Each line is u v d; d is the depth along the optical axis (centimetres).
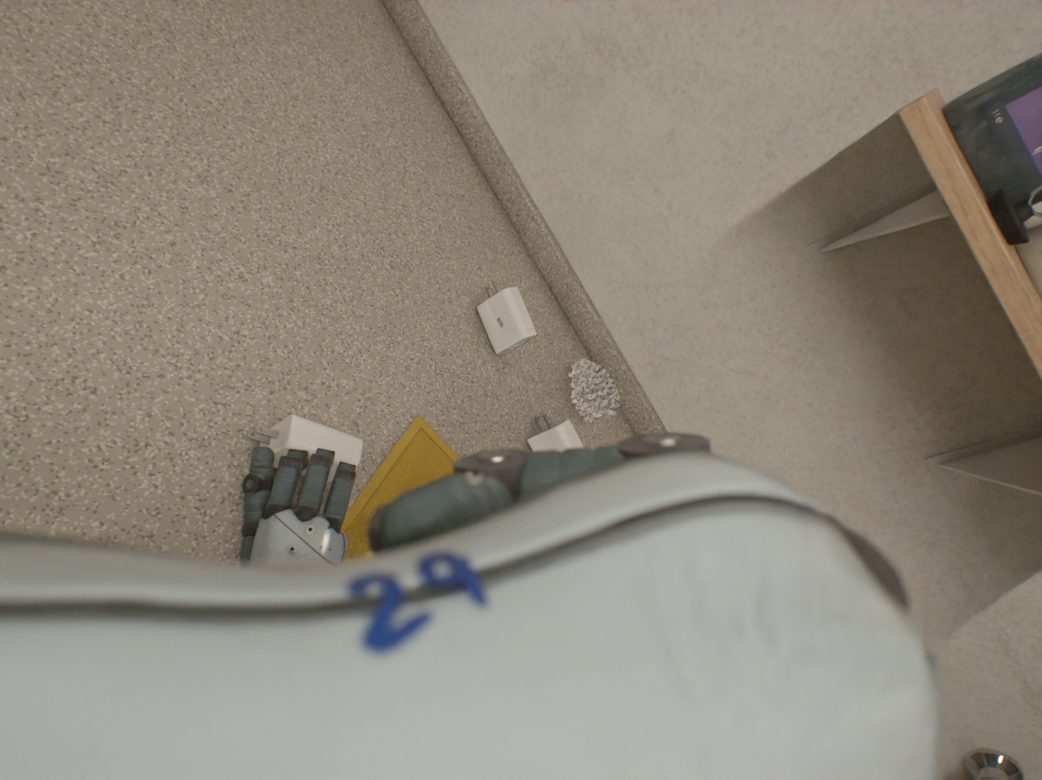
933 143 50.0
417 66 91.8
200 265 58.0
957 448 77.2
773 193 77.2
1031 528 76.5
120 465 47.9
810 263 77.9
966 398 74.9
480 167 93.1
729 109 76.3
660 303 88.9
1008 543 78.2
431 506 8.1
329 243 69.1
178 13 66.4
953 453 77.1
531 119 88.7
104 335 50.4
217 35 68.9
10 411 44.5
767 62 72.8
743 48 73.5
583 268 92.7
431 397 71.1
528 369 84.4
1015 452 72.0
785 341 82.5
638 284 89.5
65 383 47.4
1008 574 79.5
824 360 81.0
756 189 77.9
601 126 84.3
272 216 65.2
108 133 56.6
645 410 93.8
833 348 80.0
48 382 46.7
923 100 49.4
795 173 75.3
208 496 51.3
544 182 91.0
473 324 80.2
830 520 5.1
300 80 74.9
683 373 90.9
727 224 81.0
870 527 85.6
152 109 60.4
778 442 87.7
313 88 75.9
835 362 80.5
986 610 82.2
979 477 71.8
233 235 61.4
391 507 8.3
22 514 42.9
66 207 51.9
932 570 83.7
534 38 84.6
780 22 70.9
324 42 80.1
